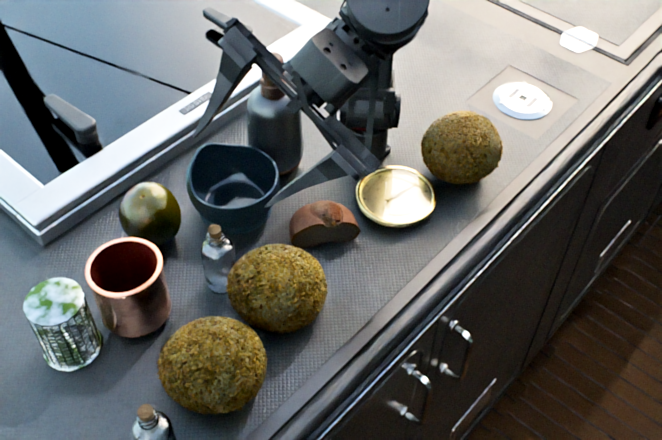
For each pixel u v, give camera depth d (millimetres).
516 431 1857
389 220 1006
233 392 789
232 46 618
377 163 656
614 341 2033
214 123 1133
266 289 849
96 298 848
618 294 2137
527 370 1977
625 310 2101
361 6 556
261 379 819
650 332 2054
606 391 1933
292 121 1010
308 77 554
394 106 1021
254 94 1006
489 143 1021
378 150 1079
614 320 2078
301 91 614
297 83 613
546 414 1889
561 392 1930
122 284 929
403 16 556
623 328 2061
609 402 1913
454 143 1013
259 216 990
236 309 874
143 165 1062
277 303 848
